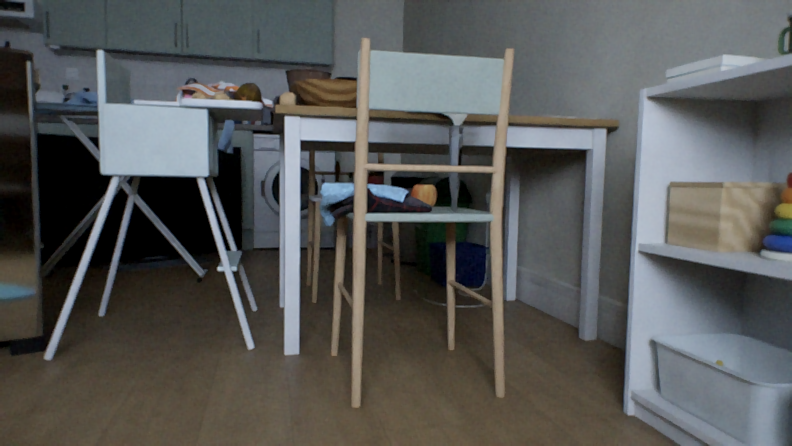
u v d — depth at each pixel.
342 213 1.415
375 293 2.684
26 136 1.665
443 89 1.327
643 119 1.271
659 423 1.244
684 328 1.340
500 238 1.409
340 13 4.748
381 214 1.345
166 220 3.528
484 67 1.337
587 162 1.928
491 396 1.424
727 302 1.359
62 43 4.044
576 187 2.151
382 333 1.987
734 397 1.072
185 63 4.516
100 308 2.165
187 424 1.237
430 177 3.446
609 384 1.528
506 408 1.351
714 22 1.499
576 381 1.545
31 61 1.663
